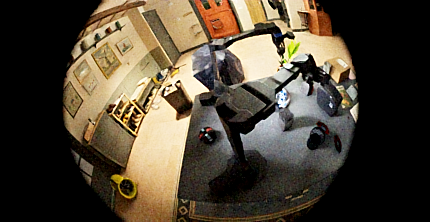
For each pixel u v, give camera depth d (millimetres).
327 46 1853
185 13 3565
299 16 2423
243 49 3095
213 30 4212
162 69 4175
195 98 1074
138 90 2694
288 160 463
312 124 508
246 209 842
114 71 2248
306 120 544
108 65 2071
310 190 639
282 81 265
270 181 435
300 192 699
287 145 517
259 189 430
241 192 454
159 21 3582
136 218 931
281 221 548
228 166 570
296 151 470
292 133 544
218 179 499
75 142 946
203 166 629
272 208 730
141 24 2888
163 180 1423
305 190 679
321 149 390
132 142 2211
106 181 1380
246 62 2596
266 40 3047
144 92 2795
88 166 1112
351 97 391
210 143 720
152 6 2715
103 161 1481
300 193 690
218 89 809
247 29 3887
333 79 577
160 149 1853
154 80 3507
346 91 446
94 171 1201
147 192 1320
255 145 601
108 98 2045
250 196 422
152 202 1175
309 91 356
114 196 1282
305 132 506
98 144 1360
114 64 2259
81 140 1124
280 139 558
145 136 2227
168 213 1012
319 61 1702
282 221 542
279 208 691
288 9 2409
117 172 1696
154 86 3238
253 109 230
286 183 388
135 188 1333
